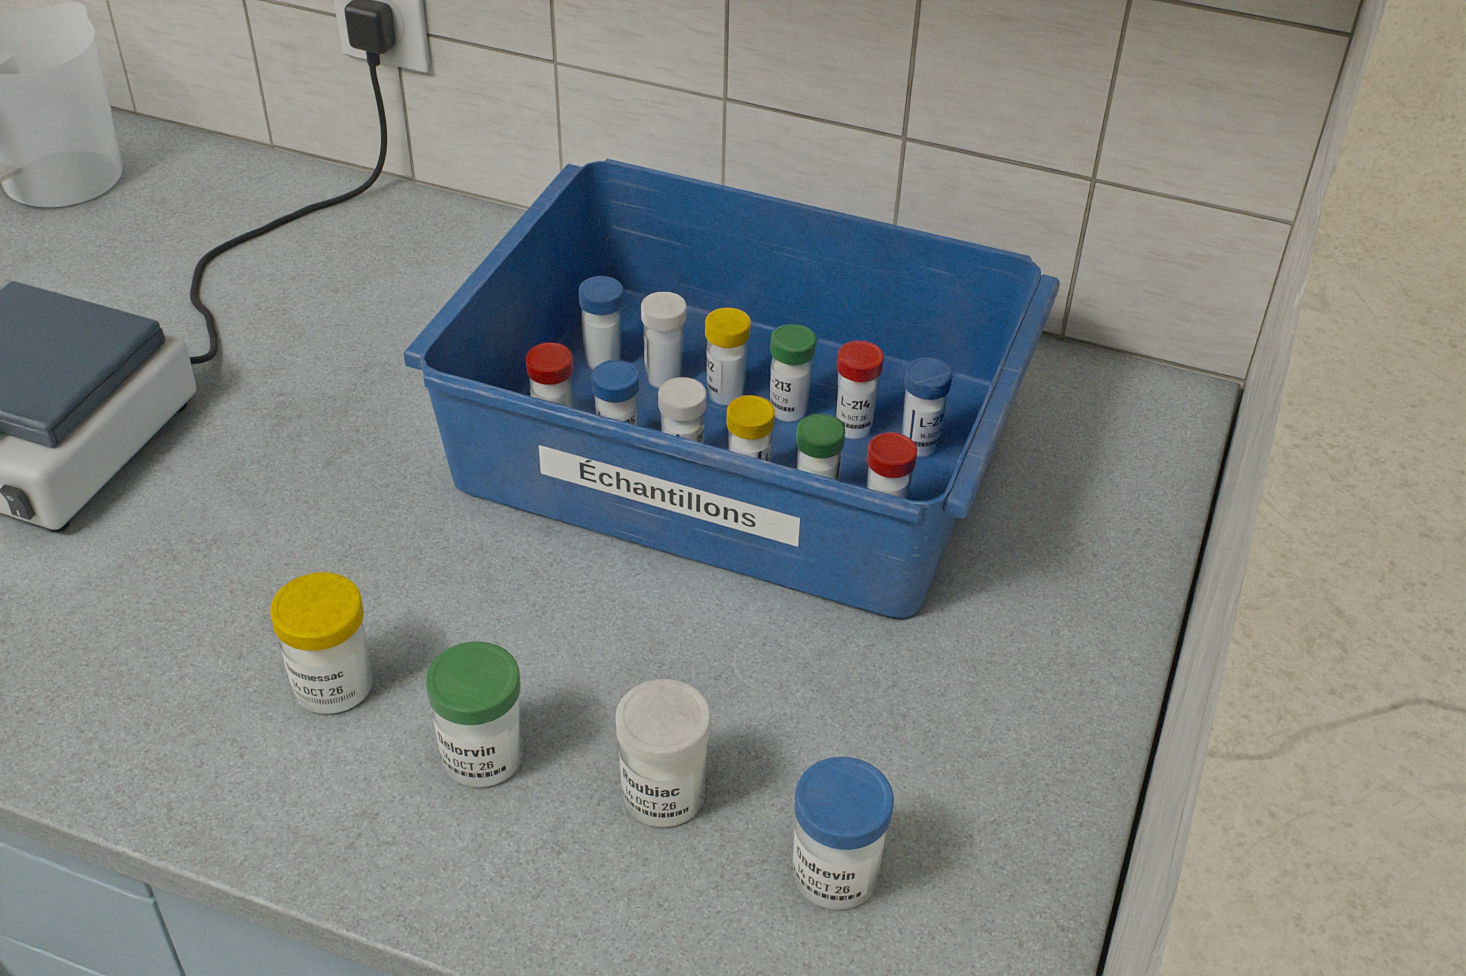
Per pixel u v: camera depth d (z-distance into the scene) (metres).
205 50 1.475
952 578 1.134
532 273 1.240
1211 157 1.190
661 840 0.969
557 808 0.984
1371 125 0.822
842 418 1.220
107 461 1.158
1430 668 0.619
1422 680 0.614
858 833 0.884
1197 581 1.154
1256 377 1.113
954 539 1.162
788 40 1.254
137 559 1.126
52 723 1.021
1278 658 0.620
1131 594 1.127
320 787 0.991
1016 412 1.267
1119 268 1.278
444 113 1.422
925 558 1.057
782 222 1.266
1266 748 0.589
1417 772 0.582
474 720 0.944
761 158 1.333
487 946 0.914
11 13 1.418
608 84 1.340
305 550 1.137
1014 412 1.267
